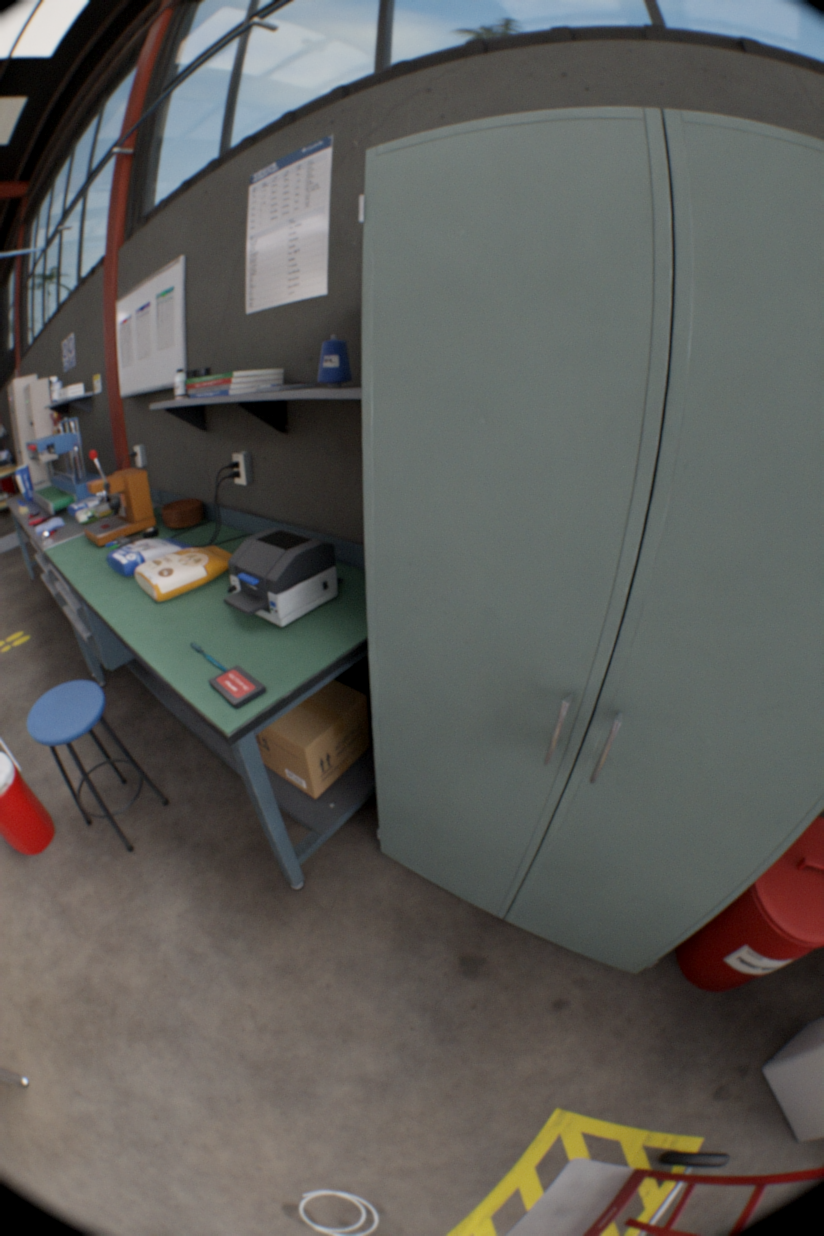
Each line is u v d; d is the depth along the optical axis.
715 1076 0.475
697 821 0.584
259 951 0.973
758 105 0.259
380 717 0.958
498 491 0.591
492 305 0.481
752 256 0.276
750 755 0.495
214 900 1.103
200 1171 0.276
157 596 1.143
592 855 0.753
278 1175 0.331
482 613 0.689
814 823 0.745
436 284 0.507
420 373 0.582
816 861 0.618
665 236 0.323
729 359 0.351
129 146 1.267
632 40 0.294
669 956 0.897
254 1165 0.346
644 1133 0.384
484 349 0.515
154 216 1.436
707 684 0.509
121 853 1.182
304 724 1.297
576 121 0.290
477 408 0.558
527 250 0.421
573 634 0.609
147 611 1.137
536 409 0.513
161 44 0.758
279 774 1.408
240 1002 0.814
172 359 1.642
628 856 0.699
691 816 0.588
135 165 1.341
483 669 0.732
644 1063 0.600
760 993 0.668
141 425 2.067
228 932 1.012
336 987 0.900
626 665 0.575
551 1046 0.715
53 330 2.713
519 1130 0.487
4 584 3.020
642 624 0.540
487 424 0.559
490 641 0.701
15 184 2.420
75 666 2.097
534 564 0.603
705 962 0.747
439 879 1.144
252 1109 0.516
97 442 2.613
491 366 0.521
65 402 2.553
